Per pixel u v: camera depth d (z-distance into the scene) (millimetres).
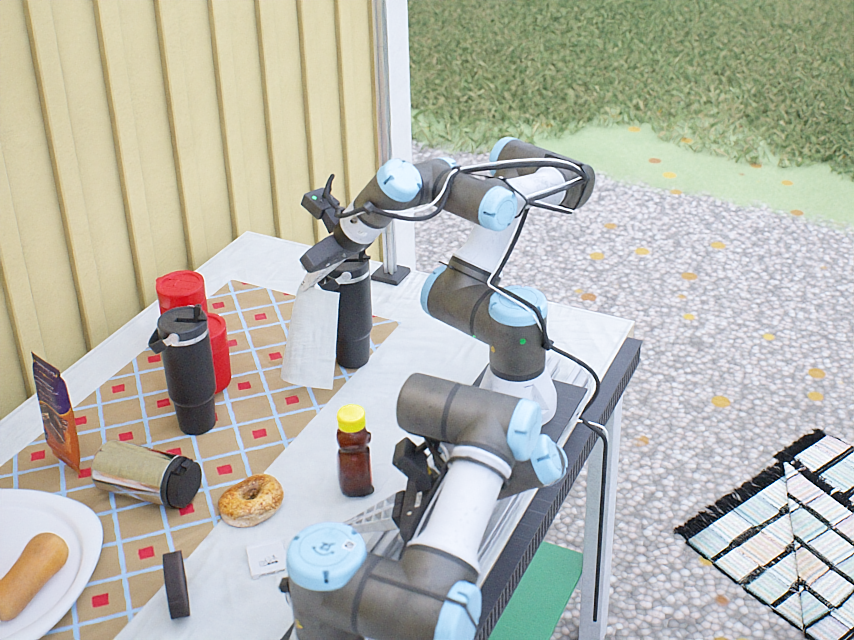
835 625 2493
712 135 4958
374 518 1510
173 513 1631
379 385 1921
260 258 2303
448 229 4163
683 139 4916
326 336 1806
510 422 1335
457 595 1204
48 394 1648
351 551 1247
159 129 2188
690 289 3799
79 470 1697
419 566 1227
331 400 1882
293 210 2699
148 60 2120
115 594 1489
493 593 1508
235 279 2228
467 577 1236
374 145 3011
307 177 2730
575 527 2782
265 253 2322
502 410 1345
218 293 2179
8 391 1939
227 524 1614
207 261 2290
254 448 1766
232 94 2360
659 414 3190
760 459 3017
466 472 1305
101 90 2018
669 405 3228
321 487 1689
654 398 3257
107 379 1924
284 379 1834
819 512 2810
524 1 6600
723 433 3116
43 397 1662
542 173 1728
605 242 4086
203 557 1555
